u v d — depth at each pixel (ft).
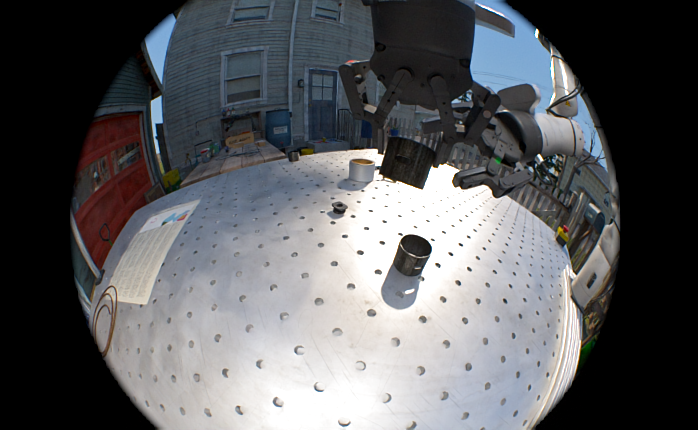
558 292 0.505
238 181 1.813
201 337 0.448
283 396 0.351
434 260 0.906
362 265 0.874
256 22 4.392
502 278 0.752
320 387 0.422
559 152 0.281
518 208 1.703
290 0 3.726
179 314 0.490
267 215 1.216
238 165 2.815
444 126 0.373
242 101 8.680
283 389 0.374
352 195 1.519
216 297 0.630
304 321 0.612
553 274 0.664
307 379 0.420
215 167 2.876
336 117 13.426
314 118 12.559
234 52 5.534
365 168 1.692
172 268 0.695
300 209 1.296
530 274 0.734
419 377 0.415
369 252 0.953
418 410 0.303
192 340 0.418
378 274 0.875
